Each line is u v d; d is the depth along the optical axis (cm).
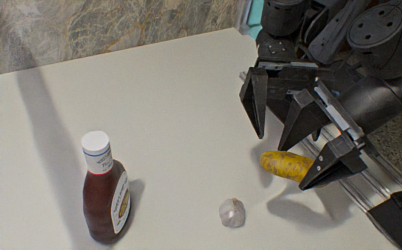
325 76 53.7
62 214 68.4
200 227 70.3
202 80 101.9
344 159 41.5
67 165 76.2
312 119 49.0
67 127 83.4
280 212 75.1
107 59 102.8
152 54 107.3
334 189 81.1
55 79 94.2
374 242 73.1
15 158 75.7
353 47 38.1
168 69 103.3
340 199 79.4
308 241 71.3
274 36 58.6
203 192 76.0
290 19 54.3
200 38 116.7
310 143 87.8
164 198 73.7
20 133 80.5
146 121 88.0
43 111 85.9
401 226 73.5
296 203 77.2
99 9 94.2
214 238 69.1
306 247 70.4
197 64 106.8
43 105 87.2
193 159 81.7
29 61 94.5
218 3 113.4
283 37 58.4
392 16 36.4
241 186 78.3
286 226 73.0
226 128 89.9
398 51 36.4
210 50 112.7
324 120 50.1
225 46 115.3
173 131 86.9
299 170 48.7
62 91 91.4
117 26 100.6
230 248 68.1
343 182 80.4
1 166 74.0
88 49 101.0
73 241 65.1
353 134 41.2
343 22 77.9
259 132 53.5
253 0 185.5
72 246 64.5
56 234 65.6
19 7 83.6
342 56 269.5
